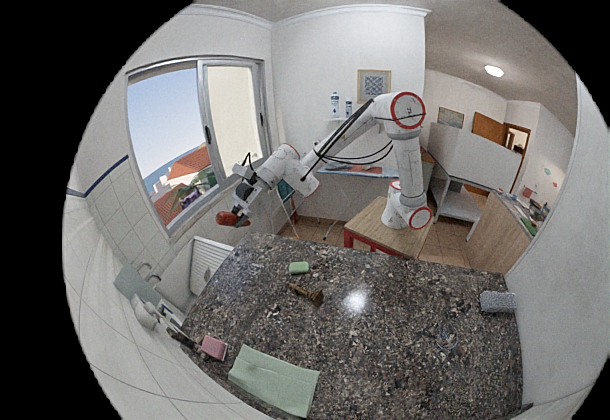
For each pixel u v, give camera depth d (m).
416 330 0.433
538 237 0.345
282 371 0.343
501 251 1.132
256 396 0.274
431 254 1.863
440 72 1.779
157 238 0.559
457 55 0.885
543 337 0.208
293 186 0.507
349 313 0.484
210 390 0.175
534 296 0.321
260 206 0.425
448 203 2.345
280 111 1.340
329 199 2.024
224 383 0.243
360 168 1.462
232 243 1.290
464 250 1.904
